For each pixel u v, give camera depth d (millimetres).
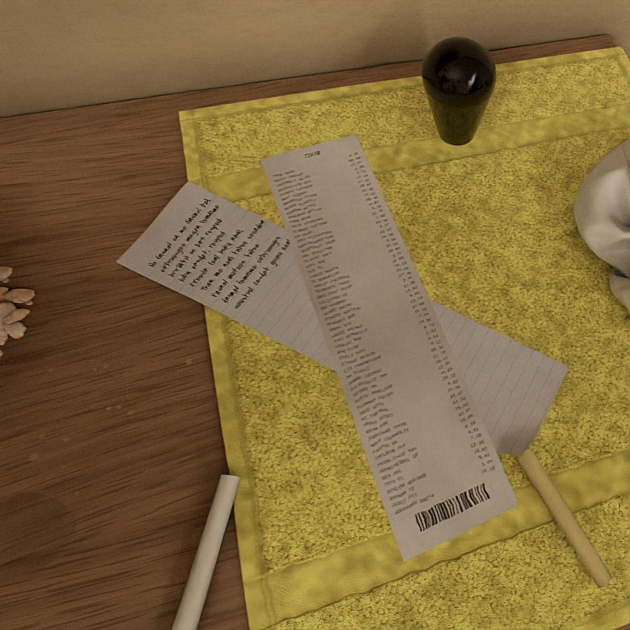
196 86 453
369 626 310
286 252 397
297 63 465
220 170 419
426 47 494
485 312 399
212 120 437
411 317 389
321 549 323
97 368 352
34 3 364
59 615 297
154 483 329
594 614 327
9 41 379
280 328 374
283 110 450
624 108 502
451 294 402
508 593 326
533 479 346
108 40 399
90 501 321
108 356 356
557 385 382
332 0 429
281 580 313
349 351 373
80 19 382
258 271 389
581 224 413
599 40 541
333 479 339
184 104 445
